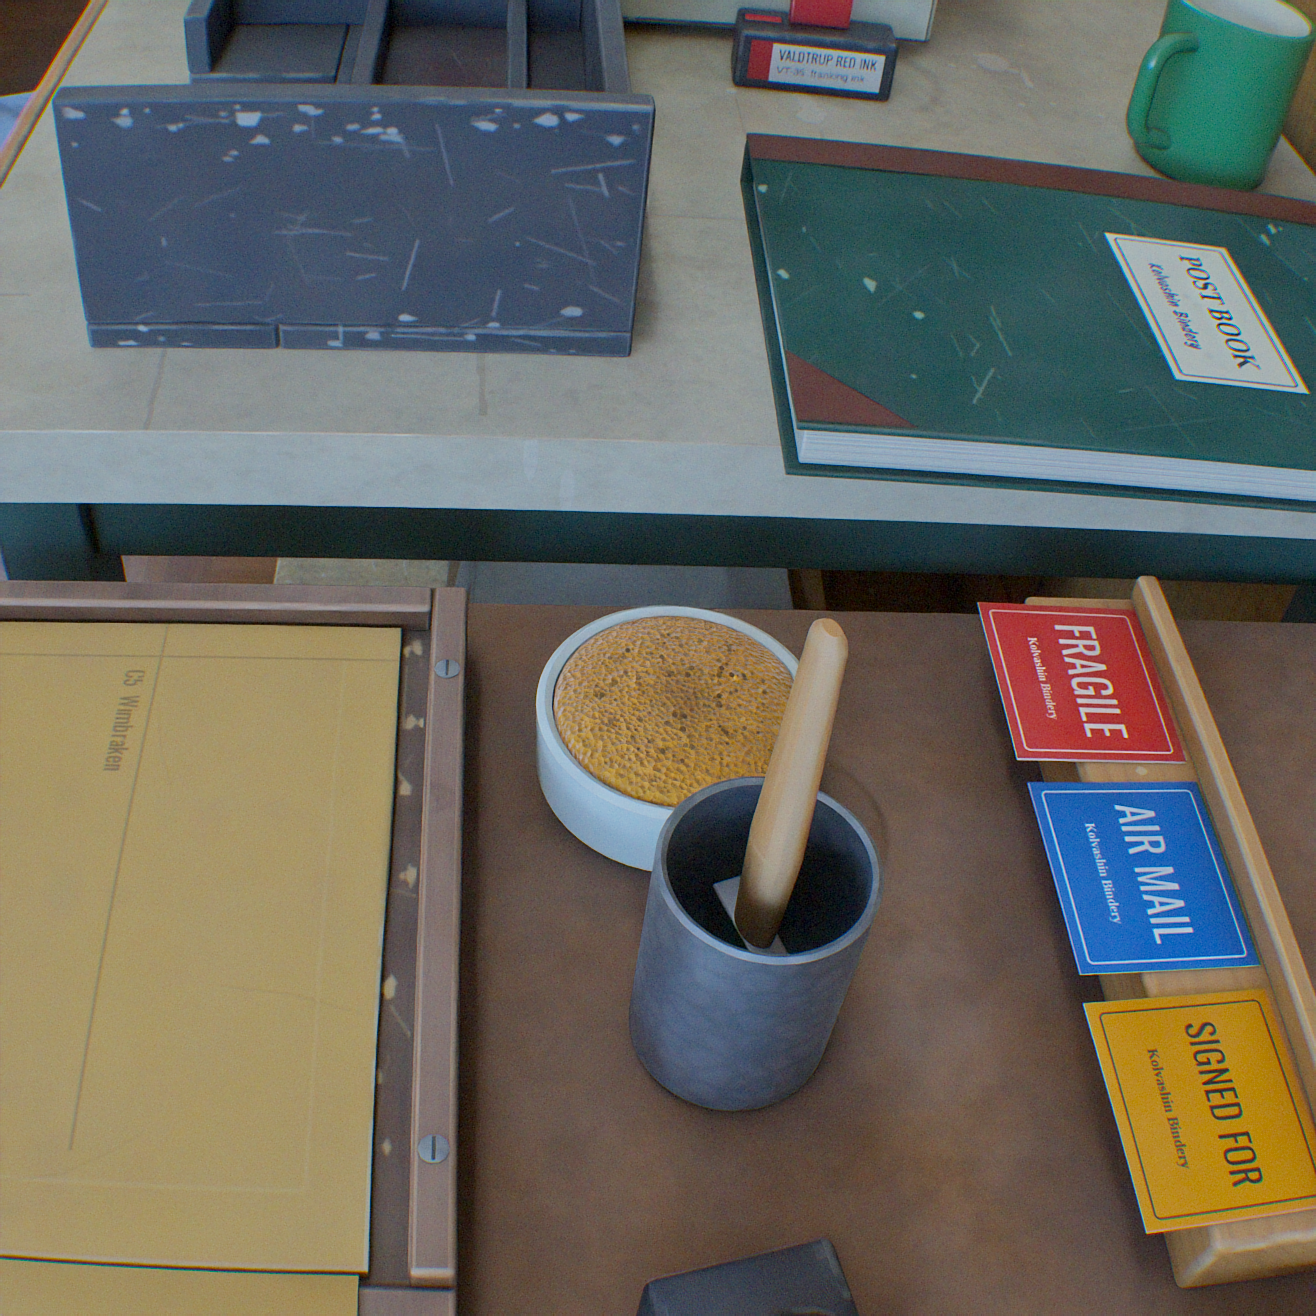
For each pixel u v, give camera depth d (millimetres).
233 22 746
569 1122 423
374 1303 354
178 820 450
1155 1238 408
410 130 501
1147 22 905
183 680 490
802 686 335
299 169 509
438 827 449
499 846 488
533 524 603
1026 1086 442
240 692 488
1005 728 543
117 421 528
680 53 784
